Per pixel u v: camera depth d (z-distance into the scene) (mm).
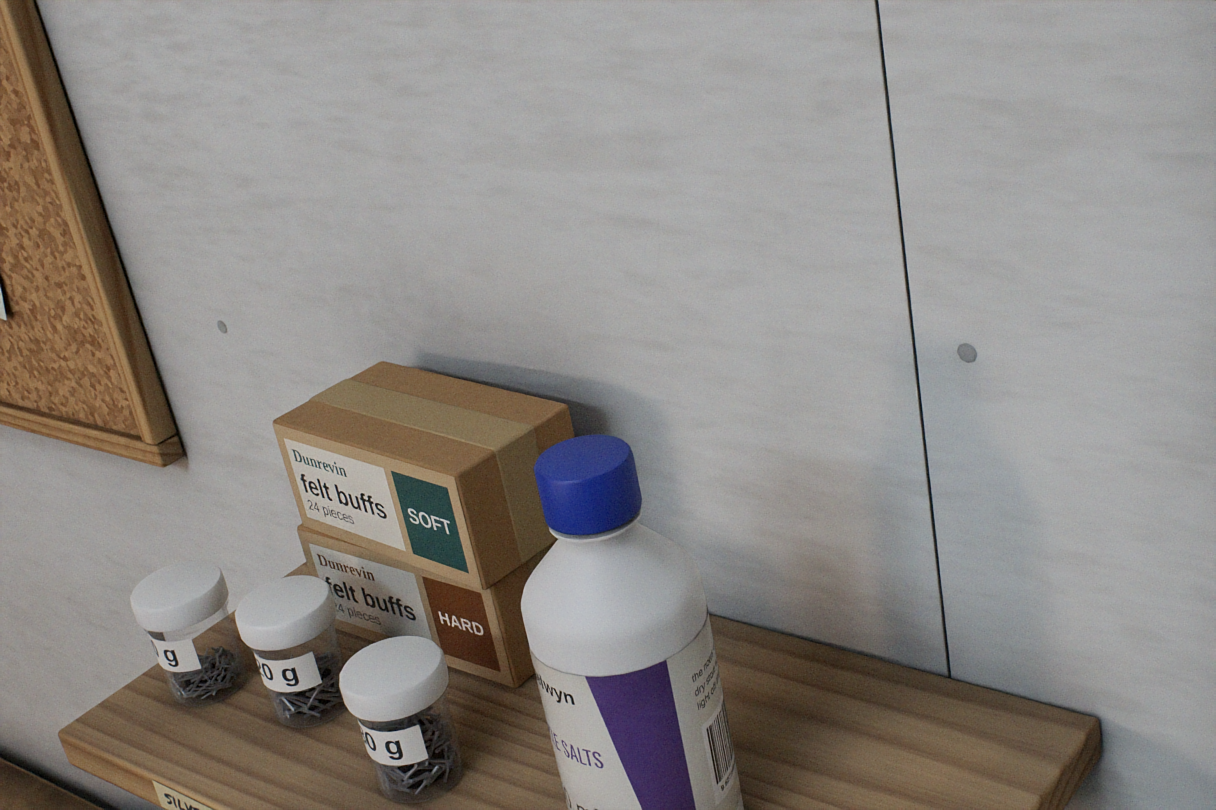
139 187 798
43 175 824
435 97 641
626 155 593
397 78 649
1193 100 454
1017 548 564
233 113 725
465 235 667
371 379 695
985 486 560
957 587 589
